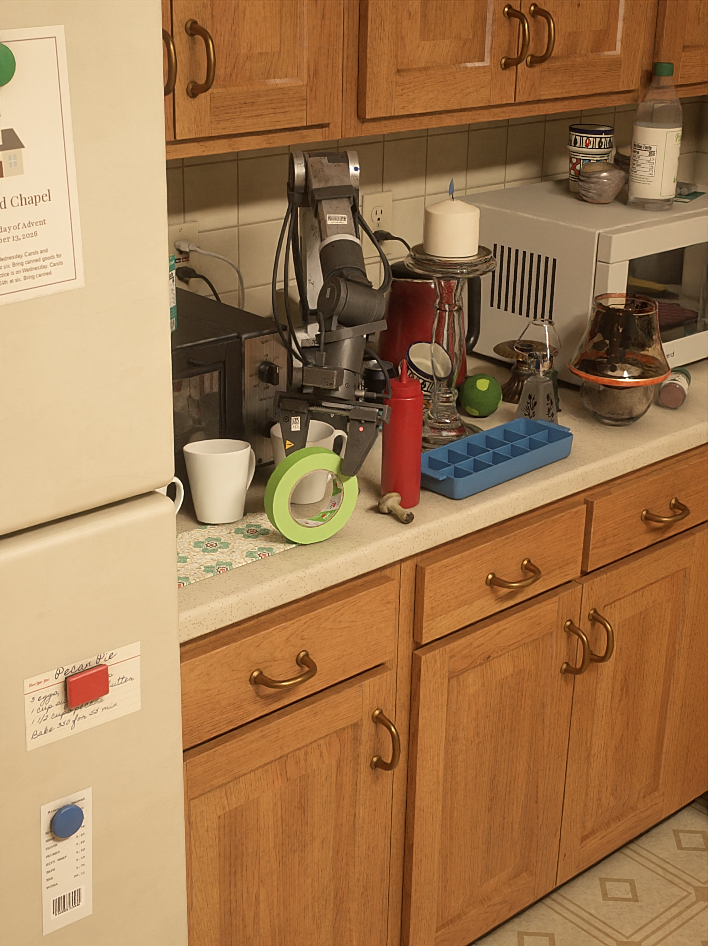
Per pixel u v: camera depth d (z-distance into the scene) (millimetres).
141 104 1206
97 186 1201
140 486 1327
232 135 1916
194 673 1708
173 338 1917
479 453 2115
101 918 1457
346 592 1871
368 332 1830
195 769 1758
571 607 2214
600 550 2222
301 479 1949
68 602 1310
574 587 2207
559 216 2417
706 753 2707
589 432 2262
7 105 1124
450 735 2110
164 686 1422
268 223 2386
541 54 2248
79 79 1160
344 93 2026
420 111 2108
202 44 1817
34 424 1228
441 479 1979
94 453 1280
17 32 1112
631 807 2544
